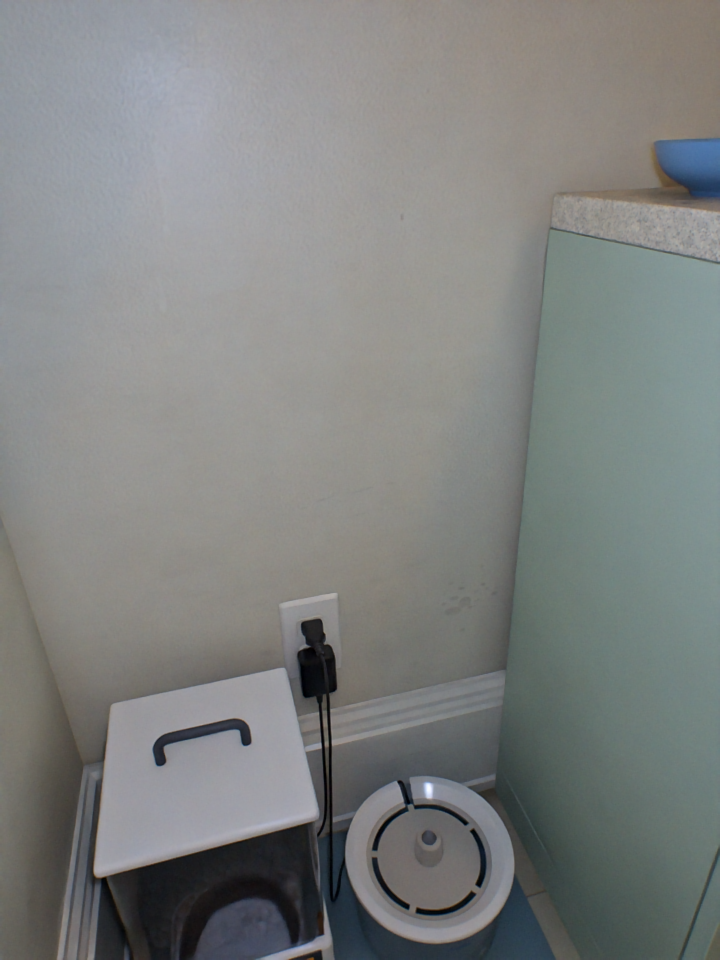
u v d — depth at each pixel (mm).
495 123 564
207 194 529
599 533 584
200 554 675
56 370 558
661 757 543
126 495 625
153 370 580
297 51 502
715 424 432
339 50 509
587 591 618
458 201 585
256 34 490
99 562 649
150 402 592
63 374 561
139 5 465
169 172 515
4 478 587
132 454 609
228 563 689
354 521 707
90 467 604
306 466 662
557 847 766
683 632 493
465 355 654
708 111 609
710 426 437
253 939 621
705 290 424
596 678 625
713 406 431
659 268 462
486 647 847
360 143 543
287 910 641
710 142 453
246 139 519
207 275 557
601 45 558
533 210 607
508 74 549
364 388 641
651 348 482
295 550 703
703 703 483
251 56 496
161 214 527
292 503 677
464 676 861
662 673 525
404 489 706
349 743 829
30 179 493
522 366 677
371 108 533
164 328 567
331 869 754
